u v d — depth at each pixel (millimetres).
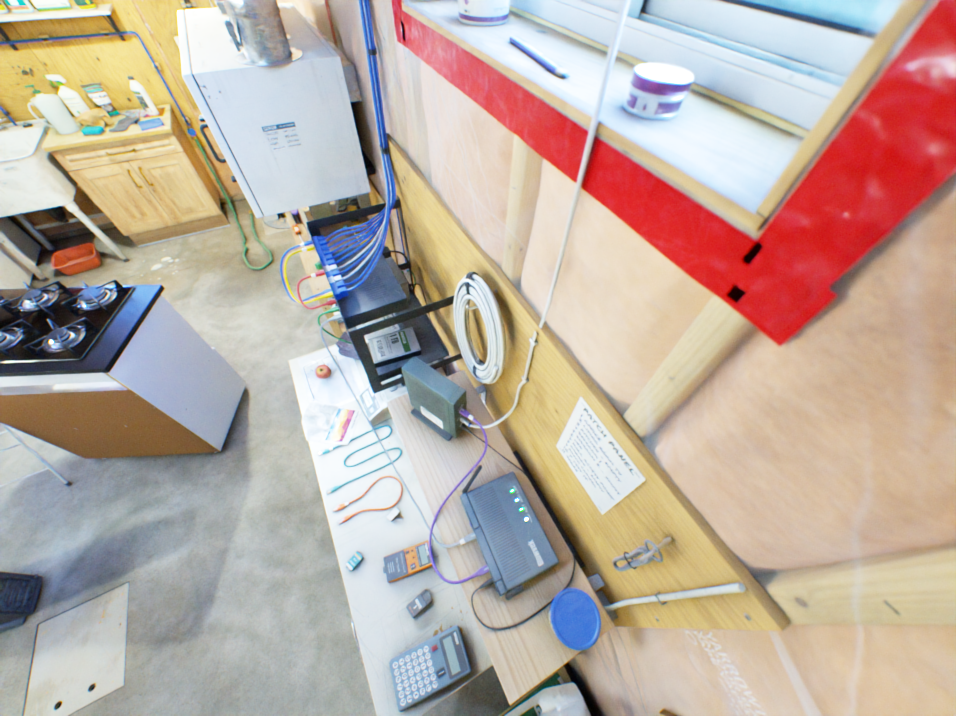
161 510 1854
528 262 643
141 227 2968
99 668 1488
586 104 408
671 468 481
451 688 923
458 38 567
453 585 1056
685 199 330
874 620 316
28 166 2343
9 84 2438
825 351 279
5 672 1473
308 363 1515
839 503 314
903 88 196
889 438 268
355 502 1188
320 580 1688
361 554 1098
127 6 2435
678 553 507
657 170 349
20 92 2483
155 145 2652
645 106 382
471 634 989
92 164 2568
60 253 2909
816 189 244
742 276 309
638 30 489
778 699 463
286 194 1318
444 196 869
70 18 2364
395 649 966
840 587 333
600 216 440
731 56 406
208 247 3128
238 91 1059
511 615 744
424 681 900
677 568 523
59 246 3088
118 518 1826
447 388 840
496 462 937
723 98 423
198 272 2935
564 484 798
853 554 346
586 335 562
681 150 344
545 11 617
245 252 3080
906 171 206
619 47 520
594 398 559
